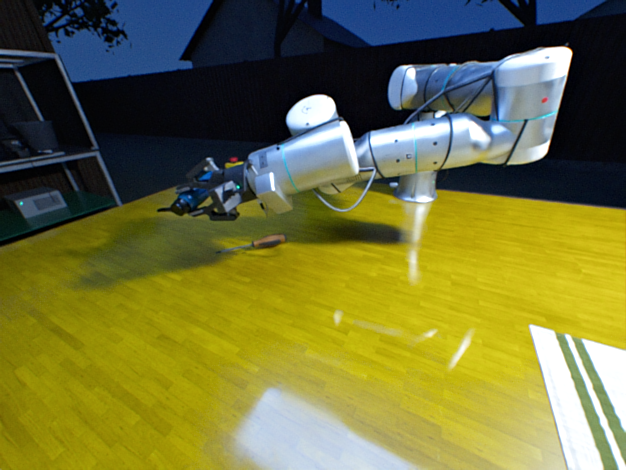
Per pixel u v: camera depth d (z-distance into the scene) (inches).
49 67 97.46
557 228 28.35
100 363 16.03
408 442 11.81
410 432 12.15
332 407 13.24
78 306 20.60
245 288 21.66
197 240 29.30
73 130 110.40
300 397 13.74
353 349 16.14
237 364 15.57
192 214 21.58
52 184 132.59
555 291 19.89
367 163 21.18
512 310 18.40
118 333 18.04
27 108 115.34
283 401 13.59
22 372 15.73
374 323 17.87
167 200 41.27
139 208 38.71
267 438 12.17
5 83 108.68
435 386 13.96
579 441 11.57
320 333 17.31
